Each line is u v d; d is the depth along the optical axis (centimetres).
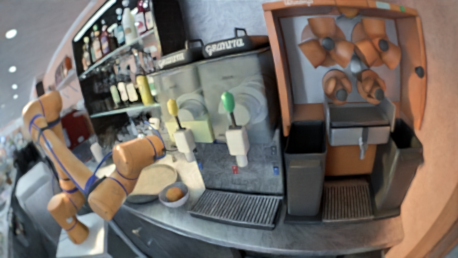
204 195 75.9
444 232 9.4
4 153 382.2
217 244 59.5
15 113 316.5
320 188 48.8
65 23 113.7
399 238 29.5
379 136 40.1
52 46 142.8
